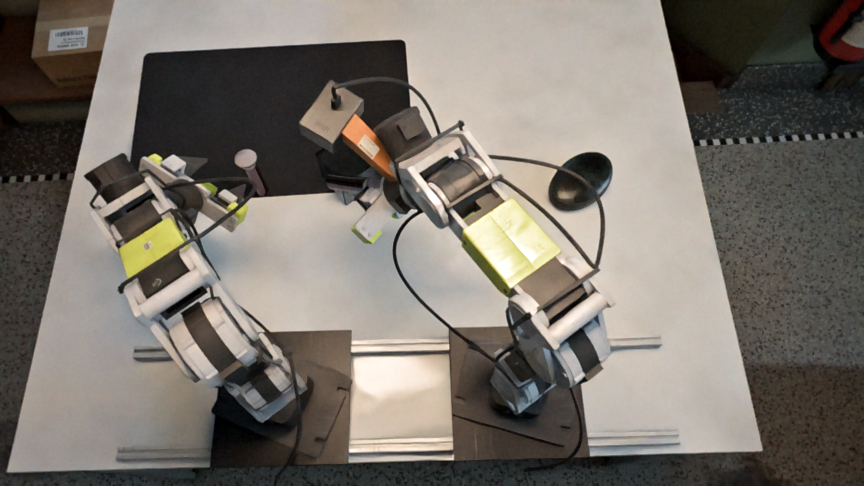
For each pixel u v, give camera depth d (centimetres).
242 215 87.8
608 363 99.5
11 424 161.5
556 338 56.5
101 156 113.4
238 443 91.3
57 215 185.5
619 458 147.7
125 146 114.3
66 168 191.9
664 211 110.5
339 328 101.2
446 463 159.2
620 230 108.9
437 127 74.6
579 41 125.5
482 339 97.2
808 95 206.8
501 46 124.8
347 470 158.2
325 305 102.7
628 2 129.9
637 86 121.3
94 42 172.1
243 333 64.8
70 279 103.9
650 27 127.2
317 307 102.5
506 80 121.4
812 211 189.5
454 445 91.7
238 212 86.9
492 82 121.2
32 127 197.6
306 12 127.6
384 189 77.7
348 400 94.0
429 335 100.9
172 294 59.1
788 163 196.2
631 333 101.5
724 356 100.2
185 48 123.5
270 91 119.1
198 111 117.1
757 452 161.3
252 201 110.1
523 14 128.2
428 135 69.4
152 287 60.9
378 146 72.2
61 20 175.0
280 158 113.3
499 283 60.8
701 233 108.9
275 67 121.4
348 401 94.0
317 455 90.0
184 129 115.4
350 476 157.6
